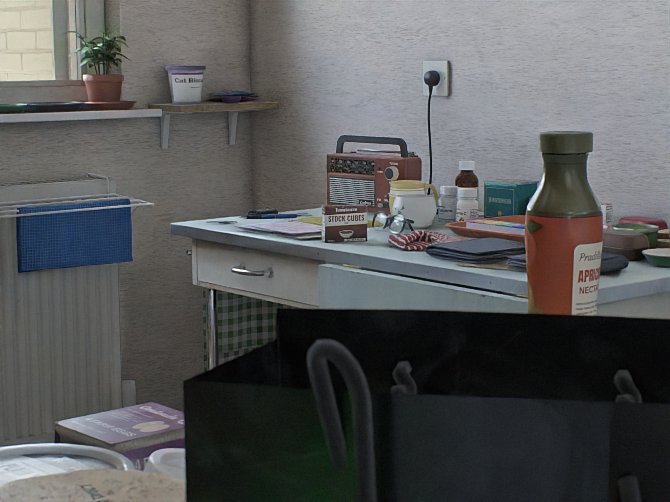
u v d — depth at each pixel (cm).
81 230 320.2
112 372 350.8
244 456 39.5
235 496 39.7
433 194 331.3
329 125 358.8
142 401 371.0
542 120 302.5
